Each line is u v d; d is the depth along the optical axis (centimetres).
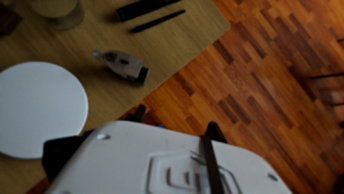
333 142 149.0
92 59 45.0
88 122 43.3
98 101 44.2
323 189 142.1
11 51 41.6
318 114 149.0
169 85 125.9
